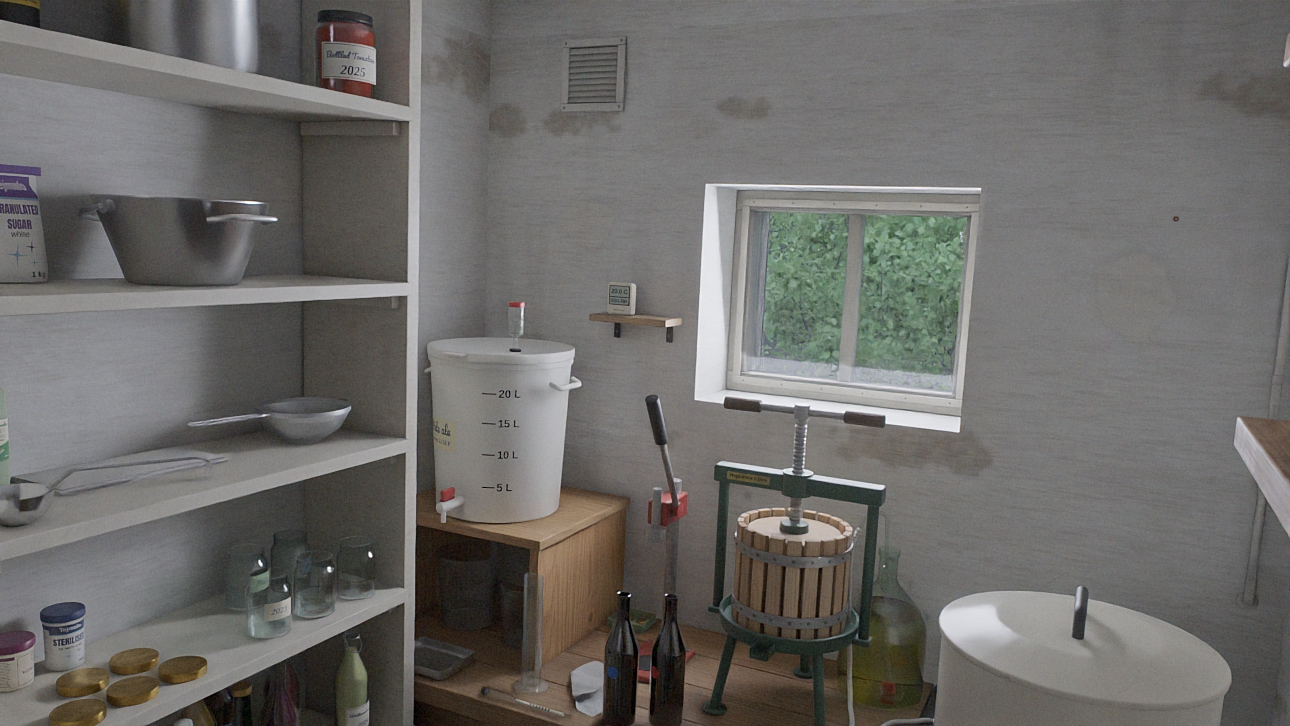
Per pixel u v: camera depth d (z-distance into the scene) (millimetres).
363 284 1683
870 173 2016
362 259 1844
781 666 2109
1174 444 1817
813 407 2218
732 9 2115
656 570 2347
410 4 1733
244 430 1833
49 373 1484
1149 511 1848
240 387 1816
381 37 1769
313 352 1926
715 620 2288
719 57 2141
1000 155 1899
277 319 1876
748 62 2111
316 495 1963
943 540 2027
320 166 1868
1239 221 1731
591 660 2098
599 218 2316
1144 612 1869
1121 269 1827
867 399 2268
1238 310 1747
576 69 2292
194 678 1468
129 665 1477
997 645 1248
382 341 1843
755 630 1838
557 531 2048
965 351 2150
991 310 1937
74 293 1225
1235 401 1764
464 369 2028
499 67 2396
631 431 2337
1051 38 1839
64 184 1474
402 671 1907
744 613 1854
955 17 1910
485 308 2492
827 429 2113
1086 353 1867
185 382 1705
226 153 1731
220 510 1802
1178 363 1798
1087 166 1834
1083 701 1141
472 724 1972
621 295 2245
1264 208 1712
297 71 1863
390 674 1923
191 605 1752
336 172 1851
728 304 2389
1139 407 1835
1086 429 1881
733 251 2383
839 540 1809
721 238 2305
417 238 1813
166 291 1336
